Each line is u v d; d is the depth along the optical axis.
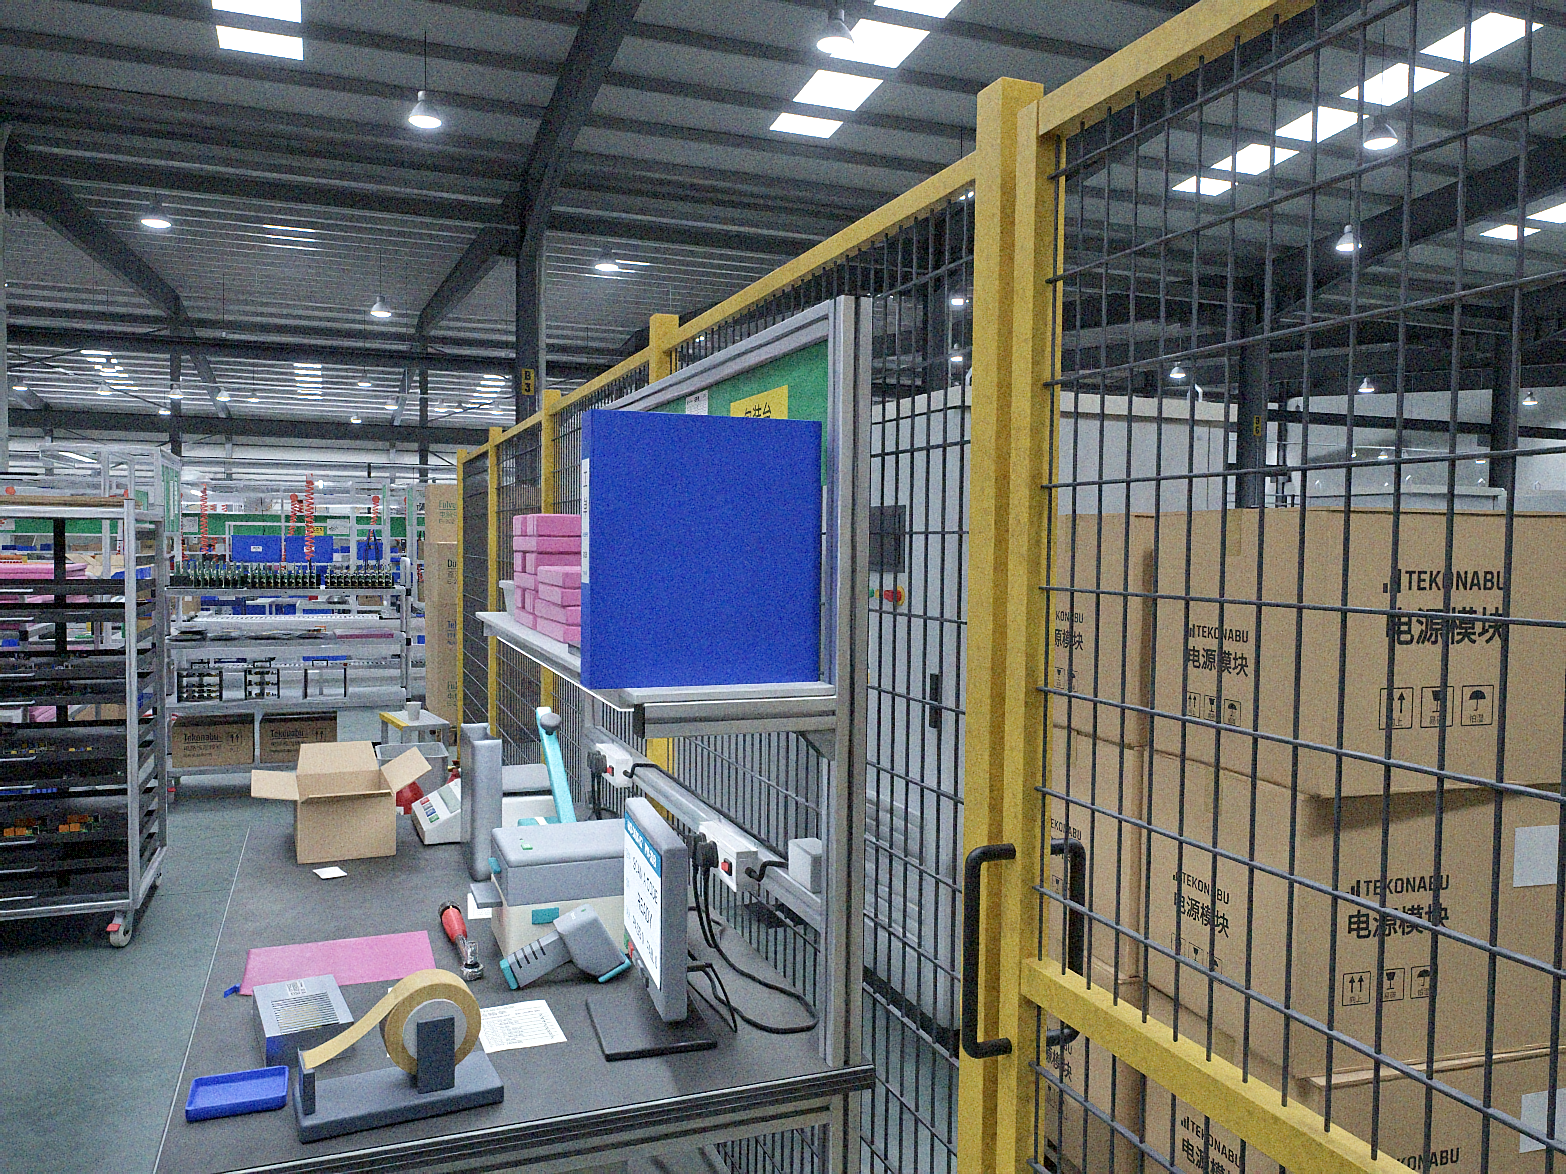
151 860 4.545
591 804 2.759
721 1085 1.352
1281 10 0.862
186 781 6.790
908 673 1.424
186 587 6.255
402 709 7.107
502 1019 1.529
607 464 1.314
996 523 1.197
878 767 1.495
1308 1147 0.826
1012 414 1.174
